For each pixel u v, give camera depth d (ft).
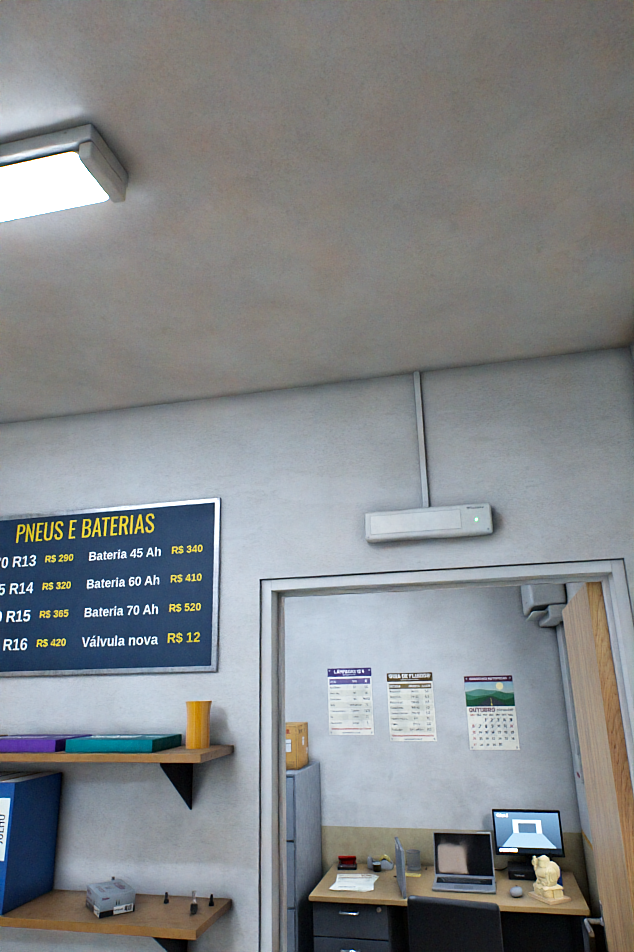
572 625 7.550
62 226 4.235
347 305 5.206
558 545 5.630
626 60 3.175
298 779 12.471
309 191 3.980
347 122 3.492
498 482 5.903
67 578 6.612
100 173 3.527
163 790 5.834
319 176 3.863
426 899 9.454
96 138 3.485
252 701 5.870
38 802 5.711
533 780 13.107
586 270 4.824
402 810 13.511
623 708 5.396
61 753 5.406
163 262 4.621
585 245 4.542
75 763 6.094
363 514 6.115
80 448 7.064
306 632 15.012
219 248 4.485
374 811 13.630
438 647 14.243
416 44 3.070
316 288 4.970
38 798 5.716
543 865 11.102
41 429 7.256
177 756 5.168
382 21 2.959
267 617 6.102
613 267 4.796
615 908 6.281
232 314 5.296
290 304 5.174
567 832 12.722
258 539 6.291
